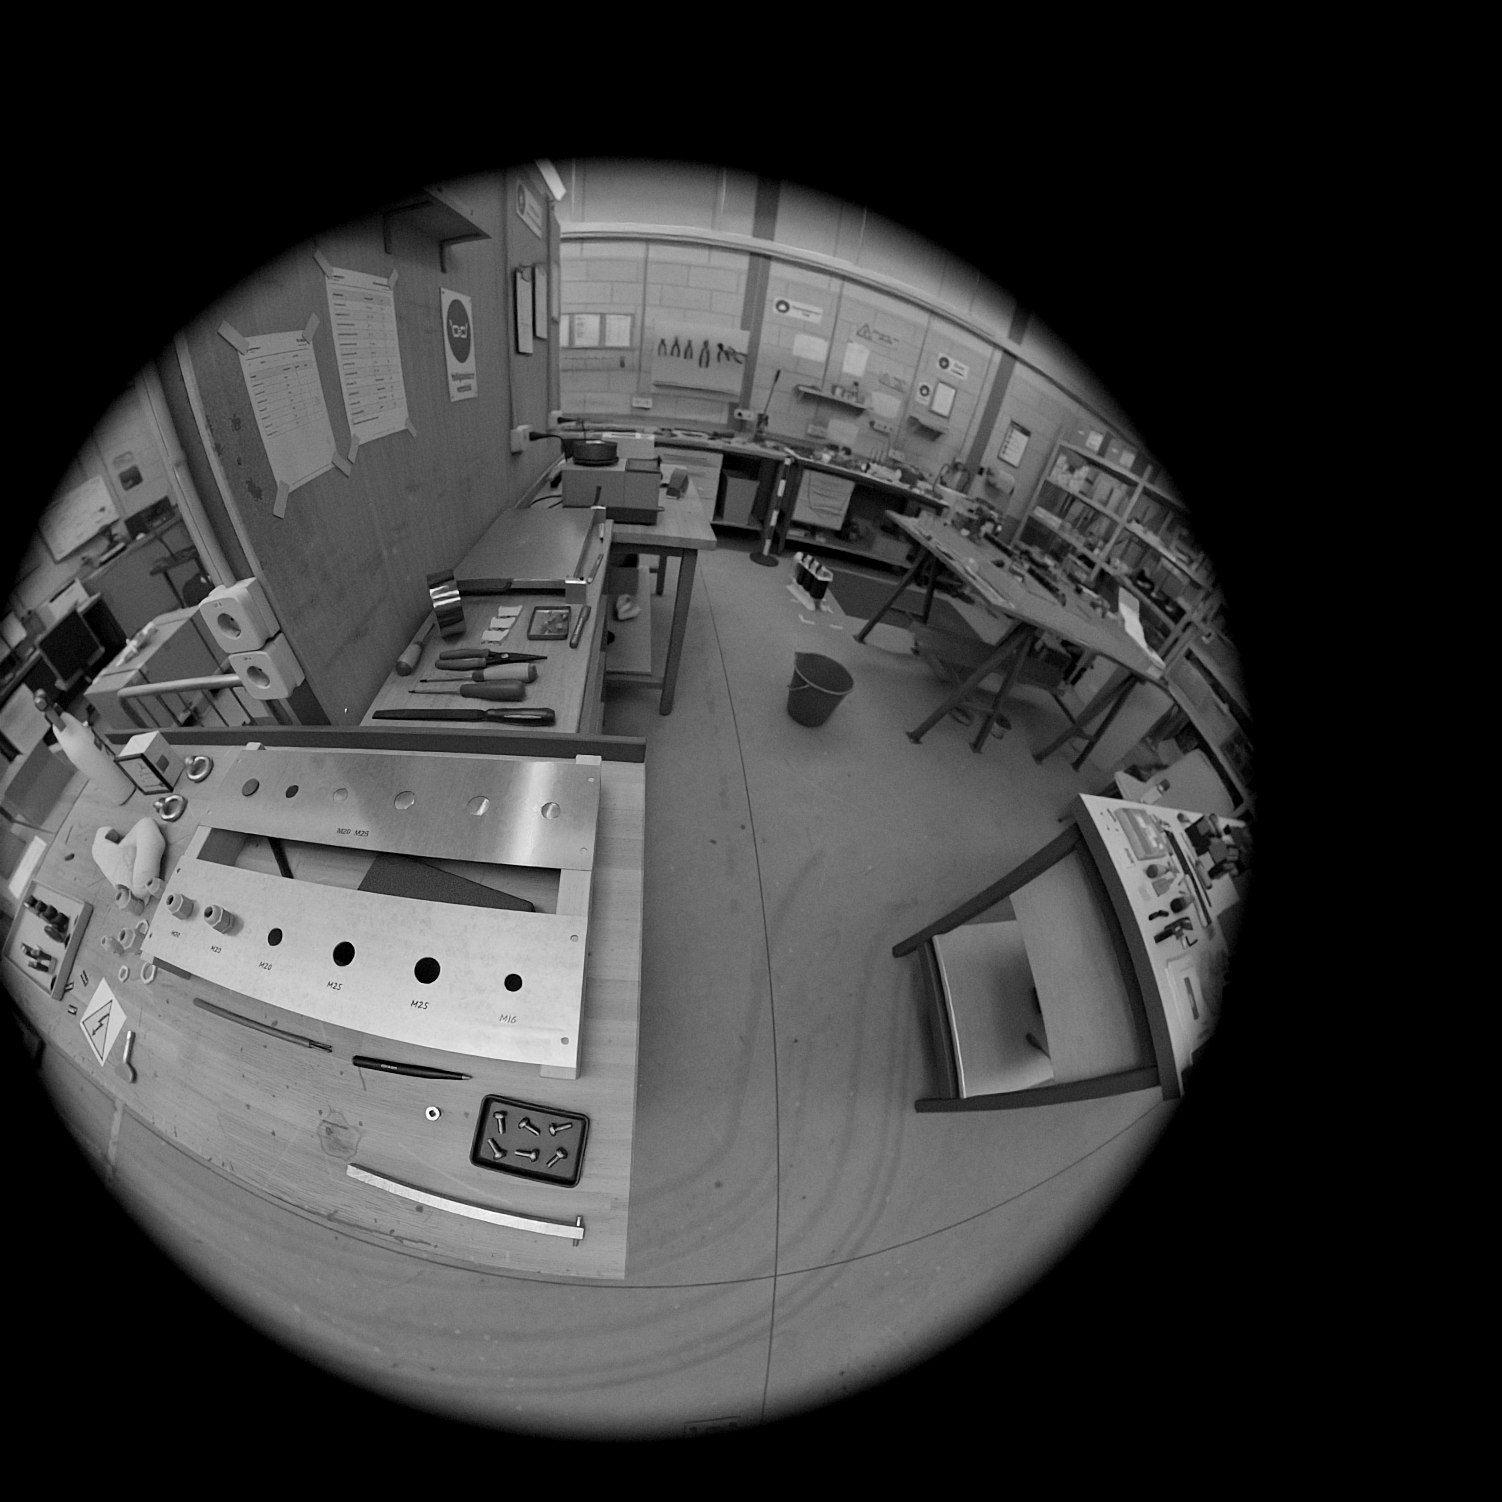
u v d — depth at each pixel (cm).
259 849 46.6
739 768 176.8
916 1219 74.6
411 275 37.1
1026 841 159.3
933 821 164.5
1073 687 261.2
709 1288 69.3
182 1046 30.1
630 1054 36.5
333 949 33.9
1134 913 43.2
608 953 42.5
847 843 156.5
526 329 95.0
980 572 140.4
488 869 47.4
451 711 61.2
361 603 58.8
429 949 34.9
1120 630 137.8
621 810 53.0
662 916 137.6
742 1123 99.2
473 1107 32.5
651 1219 82.8
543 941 36.1
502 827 42.9
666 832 156.9
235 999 34.9
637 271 179.6
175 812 47.5
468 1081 34.0
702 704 199.6
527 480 142.6
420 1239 24.1
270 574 37.8
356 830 41.7
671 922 136.5
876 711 206.5
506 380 96.0
